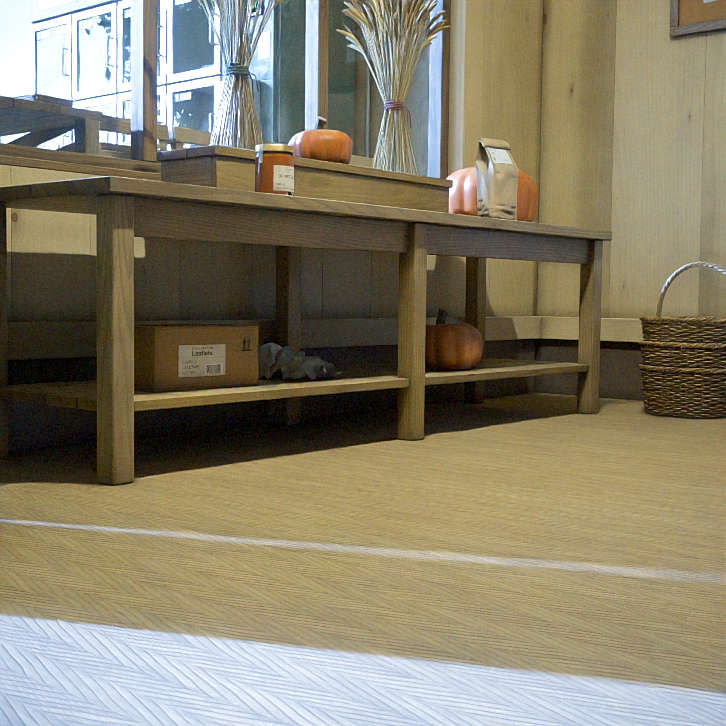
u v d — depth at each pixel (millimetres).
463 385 3656
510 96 3841
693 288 3645
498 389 3817
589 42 3859
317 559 1440
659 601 1259
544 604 1241
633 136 3764
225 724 884
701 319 3144
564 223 3951
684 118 3643
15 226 2393
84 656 1045
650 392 3272
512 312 3918
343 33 3083
